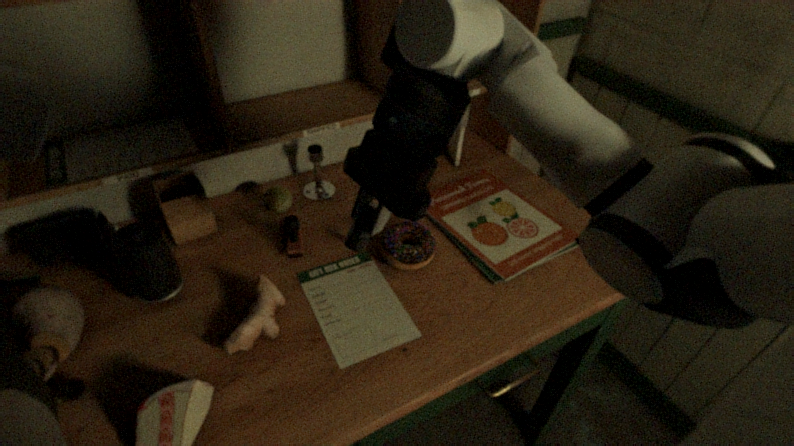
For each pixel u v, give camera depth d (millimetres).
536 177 1063
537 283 816
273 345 706
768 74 907
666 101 1080
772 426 73
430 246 817
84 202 853
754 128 958
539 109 389
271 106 867
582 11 1196
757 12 891
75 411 621
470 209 946
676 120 1075
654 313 1319
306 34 866
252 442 596
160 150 742
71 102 744
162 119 817
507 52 453
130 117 802
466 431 1381
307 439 601
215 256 846
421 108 446
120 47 731
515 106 398
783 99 899
